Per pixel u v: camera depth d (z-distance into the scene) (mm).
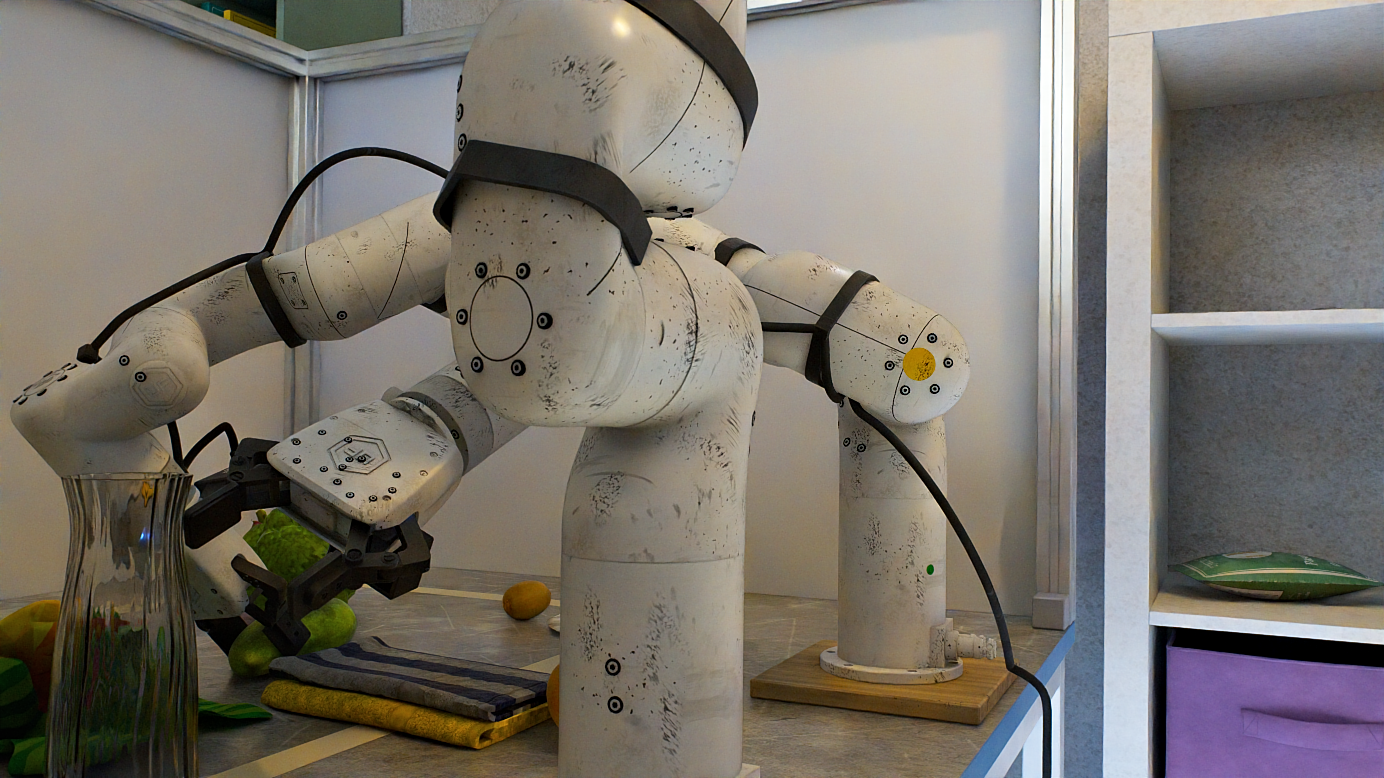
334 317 943
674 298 527
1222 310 1686
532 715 864
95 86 1529
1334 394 1622
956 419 1422
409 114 1789
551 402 493
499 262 495
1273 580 1395
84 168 1515
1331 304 1626
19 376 1435
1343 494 1616
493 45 503
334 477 748
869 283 916
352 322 955
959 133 1426
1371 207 1606
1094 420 1762
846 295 899
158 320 931
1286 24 1323
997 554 1398
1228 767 1352
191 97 1671
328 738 838
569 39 484
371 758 792
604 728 549
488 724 822
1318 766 1312
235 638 1058
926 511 979
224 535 969
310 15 2118
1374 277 1603
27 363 1445
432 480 773
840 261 1488
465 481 1733
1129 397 1356
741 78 569
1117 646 1358
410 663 950
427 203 969
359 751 808
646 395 528
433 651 1143
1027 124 1391
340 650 982
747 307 585
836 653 1032
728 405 572
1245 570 1407
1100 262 1761
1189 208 1708
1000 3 1407
